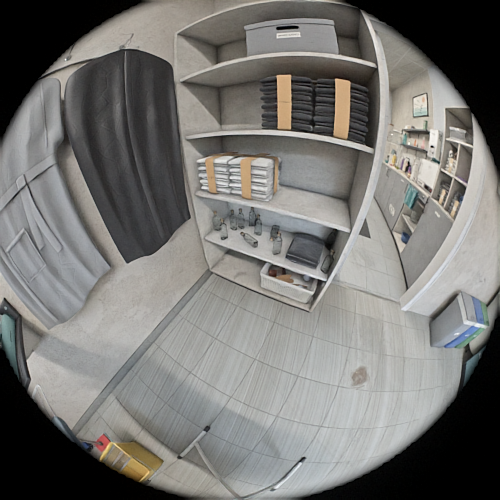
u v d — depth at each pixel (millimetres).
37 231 192
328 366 741
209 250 1201
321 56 212
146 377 685
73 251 331
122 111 311
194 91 557
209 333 992
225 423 502
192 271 1151
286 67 360
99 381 444
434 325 582
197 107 632
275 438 400
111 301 585
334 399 547
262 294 1219
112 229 477
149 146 492
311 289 1074
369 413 362
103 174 373
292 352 860
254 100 660
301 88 351
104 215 429
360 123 345
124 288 653
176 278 1010
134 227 560
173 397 610
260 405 599
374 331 848
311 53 218
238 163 670
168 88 413
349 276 1296
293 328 995
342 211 672
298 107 406
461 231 327
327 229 946
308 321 1023
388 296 1052
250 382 724
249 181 693
